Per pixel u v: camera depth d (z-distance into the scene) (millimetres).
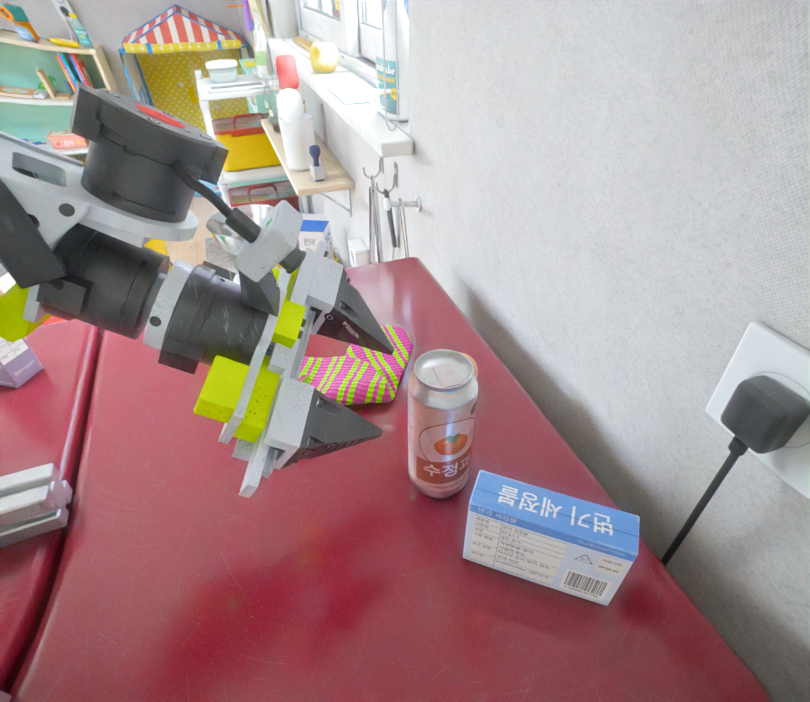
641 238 404
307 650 335
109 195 256
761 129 295
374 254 1185
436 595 364
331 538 401
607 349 477
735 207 319
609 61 391
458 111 656
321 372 548
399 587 369
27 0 3127
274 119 1705
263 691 316
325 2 1774
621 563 318
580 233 476
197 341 298
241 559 387
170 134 248
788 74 282
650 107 364
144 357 582
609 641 337
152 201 263
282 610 356
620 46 377
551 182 501
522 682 318
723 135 316
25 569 384
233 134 1865
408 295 681
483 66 571
